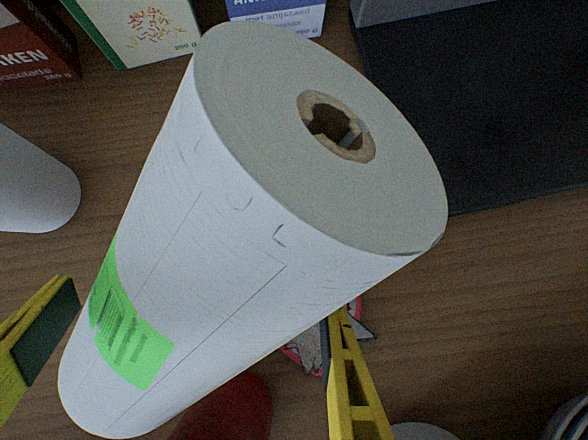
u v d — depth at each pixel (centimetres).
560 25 32.3
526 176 30.0
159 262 7.9
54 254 29.2
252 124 6.3
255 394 24.3
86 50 32.0
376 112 9.4
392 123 9.5
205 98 6.0
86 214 29.8
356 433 8.8
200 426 17.7
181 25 28.8
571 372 29.5
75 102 31.2
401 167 8.4
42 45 26.8
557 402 29.1
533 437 28.6
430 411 28.6
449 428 28.4
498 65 31.5
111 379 12.2
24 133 30.6
